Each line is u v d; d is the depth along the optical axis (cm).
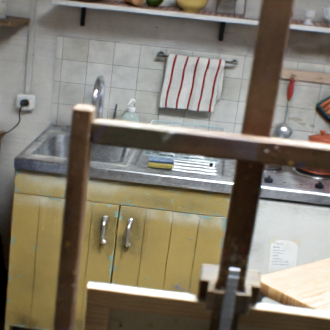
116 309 141.3
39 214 314.2
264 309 136.1
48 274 322.2
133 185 306.7
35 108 360.5
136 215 310.5
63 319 133.4
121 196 308.6
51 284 323.5
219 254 312.6
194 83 343.0
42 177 309.1
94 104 329.2
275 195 300.5
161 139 122.1
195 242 311.9
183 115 354.5
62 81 354.6
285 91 346.9
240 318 137.3
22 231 317.2
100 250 316.7
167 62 341.2
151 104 354.2
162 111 354.8
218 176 309.7
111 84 353.0
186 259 314.6
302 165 121.4
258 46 119.3
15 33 350.4
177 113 354.5
